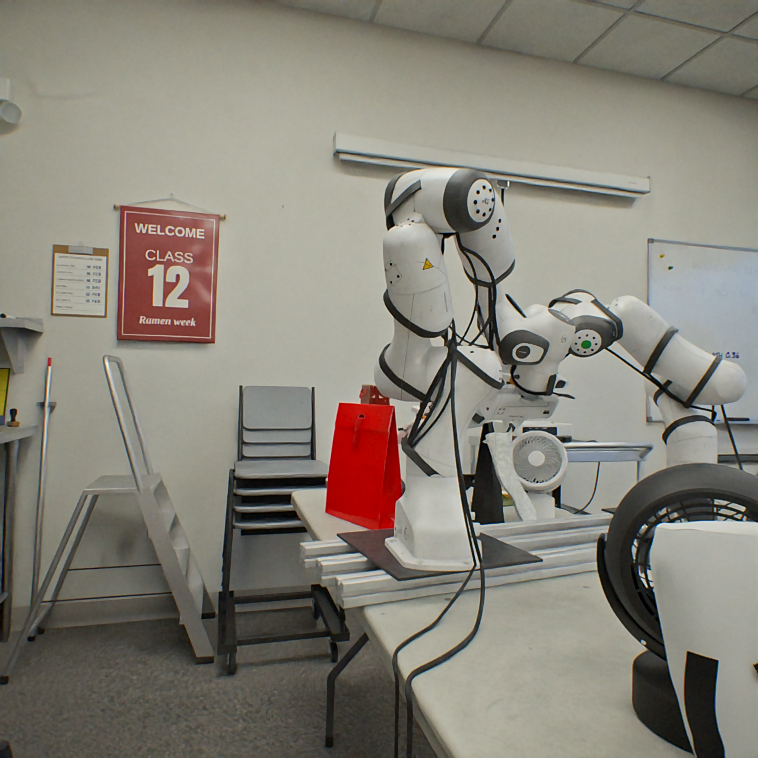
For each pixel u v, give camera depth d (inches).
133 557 101.60
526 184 124.58
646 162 133.35
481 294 49.16
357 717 72.89
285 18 110.75
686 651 16.03
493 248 41.49
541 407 53.41
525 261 124.17
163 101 104.35
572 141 127.96
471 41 121.09
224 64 107.44
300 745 66.99
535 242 124.93
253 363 107.92
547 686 26.26
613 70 130.95
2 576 91.68
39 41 98.95
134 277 101.42
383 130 115.82
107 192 101.49
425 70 118.56
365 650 91.47
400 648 29.60
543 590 38.87
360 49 114.79
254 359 107.99
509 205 123.35
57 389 98.76
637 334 51.25
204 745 66.63
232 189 107.43
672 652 16.49
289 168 110.45
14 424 90.72
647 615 22.78
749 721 15.21
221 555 105.72
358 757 65.03
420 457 41.32
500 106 123.18
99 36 101.59
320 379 111.37
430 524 38.57
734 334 138.93
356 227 113.91
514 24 115.17
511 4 109.22
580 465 127.04
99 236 101.01
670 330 51.39
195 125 105.81
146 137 103.44
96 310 100.51
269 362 108.75
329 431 111.68
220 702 75.70
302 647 92.08
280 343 109.38
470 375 40.09
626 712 24.26
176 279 103.33
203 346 105.50
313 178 111.70
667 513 22.56
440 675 27.08
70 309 99.38
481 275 43.35
